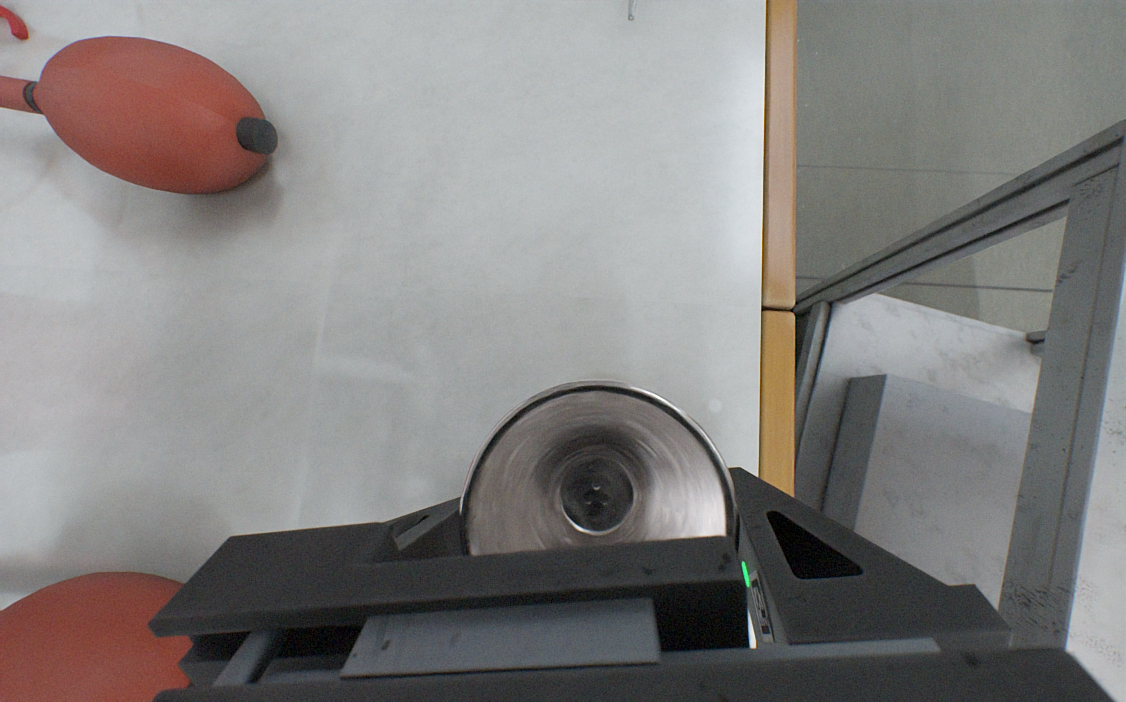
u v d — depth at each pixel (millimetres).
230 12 186
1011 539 359
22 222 178
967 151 992
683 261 163
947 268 961
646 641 55
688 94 171
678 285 162
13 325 172
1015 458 669
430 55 179
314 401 163
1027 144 988
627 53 175
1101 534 309
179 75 137
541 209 168
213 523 159
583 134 171
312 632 73
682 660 58
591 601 61
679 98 171
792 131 167
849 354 799
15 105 160
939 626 71
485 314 164
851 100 1021
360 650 61
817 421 787
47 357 170
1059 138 986
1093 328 341
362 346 165
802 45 1044
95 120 135
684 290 162
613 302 162
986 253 961
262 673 67
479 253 167
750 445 154
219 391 165
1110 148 375
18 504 163
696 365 158
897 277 654
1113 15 1017
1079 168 390
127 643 120
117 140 137
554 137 172
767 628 87
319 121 177
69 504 162
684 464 110
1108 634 301
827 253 978
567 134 172
